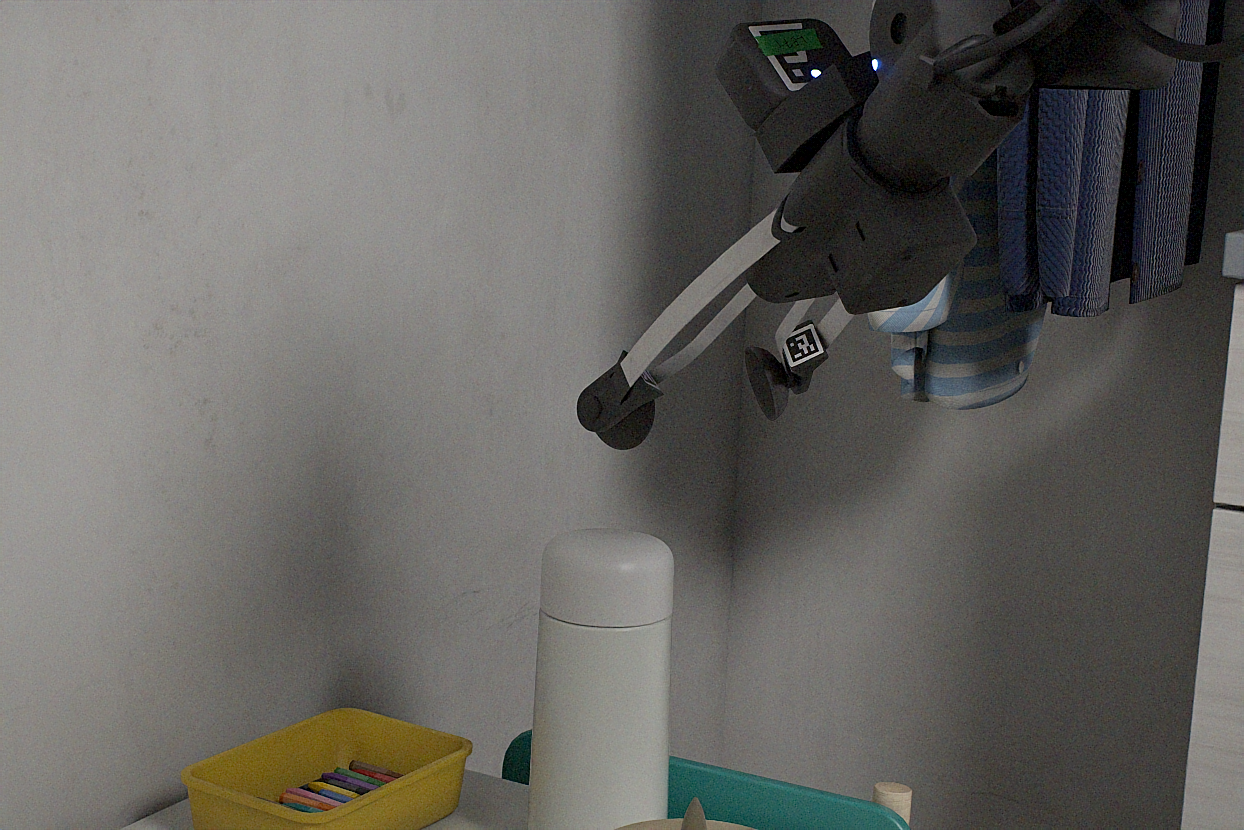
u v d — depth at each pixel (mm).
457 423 1361
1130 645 1656
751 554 1841
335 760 1149
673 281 1655
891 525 1759
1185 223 1433
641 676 999
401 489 1306
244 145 1110
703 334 811
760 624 1846
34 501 992
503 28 1352
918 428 1732
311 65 1158
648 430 843
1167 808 1660
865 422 1758
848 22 1712
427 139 1282
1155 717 1654
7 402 966
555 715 1006
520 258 1413
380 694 1313
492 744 1465
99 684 1054
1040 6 635
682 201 1652
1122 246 1472
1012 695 1720
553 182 1444
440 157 1299
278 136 1137
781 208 728
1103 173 1173
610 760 1000
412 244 1281
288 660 1211
